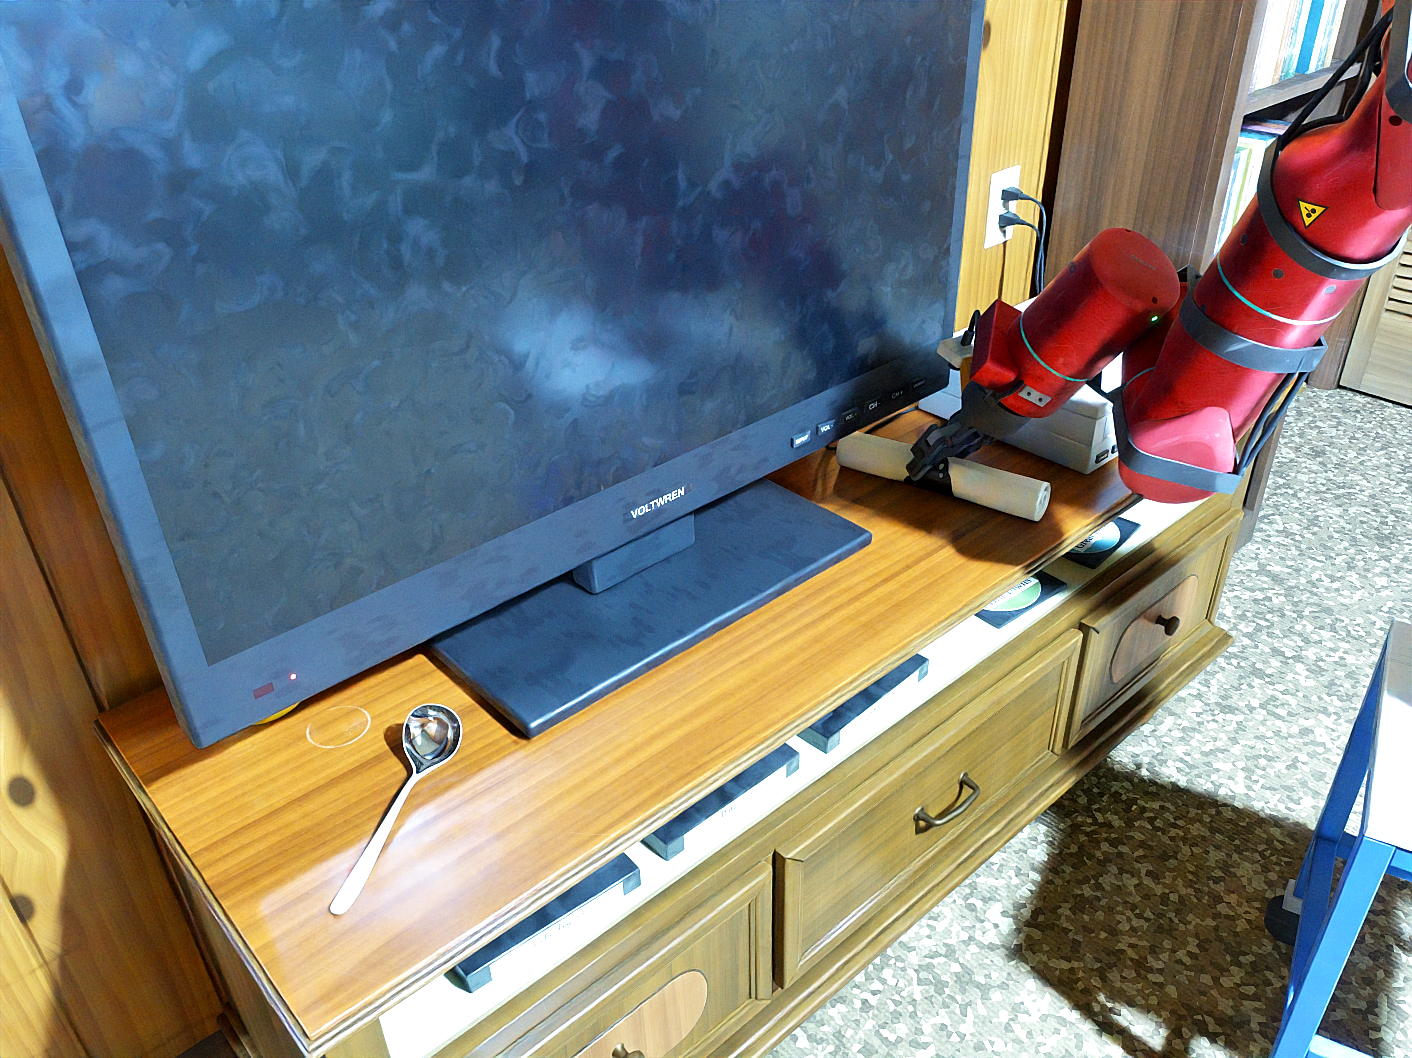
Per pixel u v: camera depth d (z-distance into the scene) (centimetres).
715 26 94.5
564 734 101.5
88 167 67.6
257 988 100.8
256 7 70.3
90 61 65.5
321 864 89.6
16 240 66.7
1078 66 169.7
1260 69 166.9
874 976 148.5
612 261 96.9
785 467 141.7
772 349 115.0
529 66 84.5
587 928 104.8
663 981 108.6
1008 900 158.1
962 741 133.2
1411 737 109.4
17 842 108.8
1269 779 176.1
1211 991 145.2
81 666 106.3
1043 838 167.4
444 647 109.2
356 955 82.3
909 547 125.5
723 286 106.9
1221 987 145.6
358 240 80.7
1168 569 155.5
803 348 118.2
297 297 79.4
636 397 104.9
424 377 88.8
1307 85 173.0
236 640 86.6
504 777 97.2
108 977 121.7
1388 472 254.3
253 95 72.2
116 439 74.8
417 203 82.7
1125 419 104.9
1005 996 145.4
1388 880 159.1
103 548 103.4
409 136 80.3
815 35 102.4
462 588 99.8
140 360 73.9
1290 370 91.6
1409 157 73.7
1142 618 157.1
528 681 104.5
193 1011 131.4
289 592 88.1
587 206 92.9
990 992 146.0
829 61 104.8
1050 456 139.5
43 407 95.4
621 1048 107.1
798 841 116.2
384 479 90.0
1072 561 153.1
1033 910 156.6
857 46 106.5
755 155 103.2
